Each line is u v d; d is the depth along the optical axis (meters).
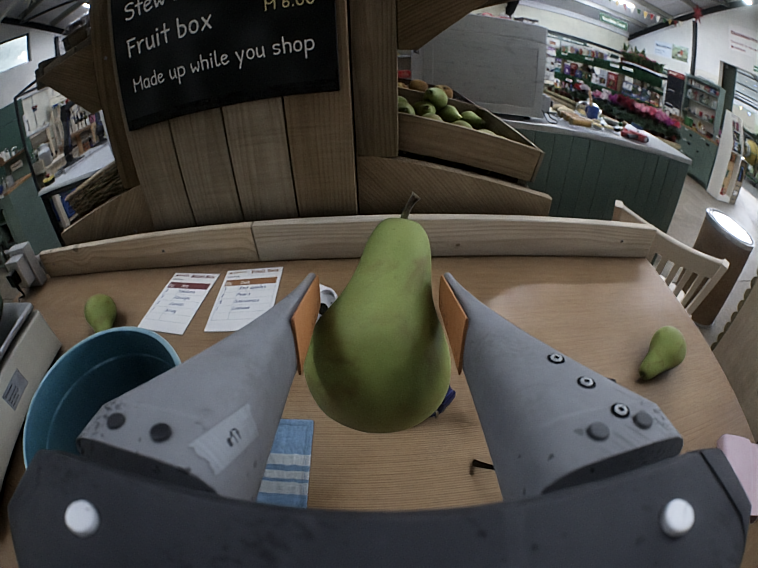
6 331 0.297
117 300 0.534
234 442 0.055
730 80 3.634
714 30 3.191
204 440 0.050
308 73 0.421
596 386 0.060
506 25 1.124
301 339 0.108
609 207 1.660
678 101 3.898
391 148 0.532
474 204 0.597
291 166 0.530
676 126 2.751
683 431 0.298
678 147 2.904
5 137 1.912
